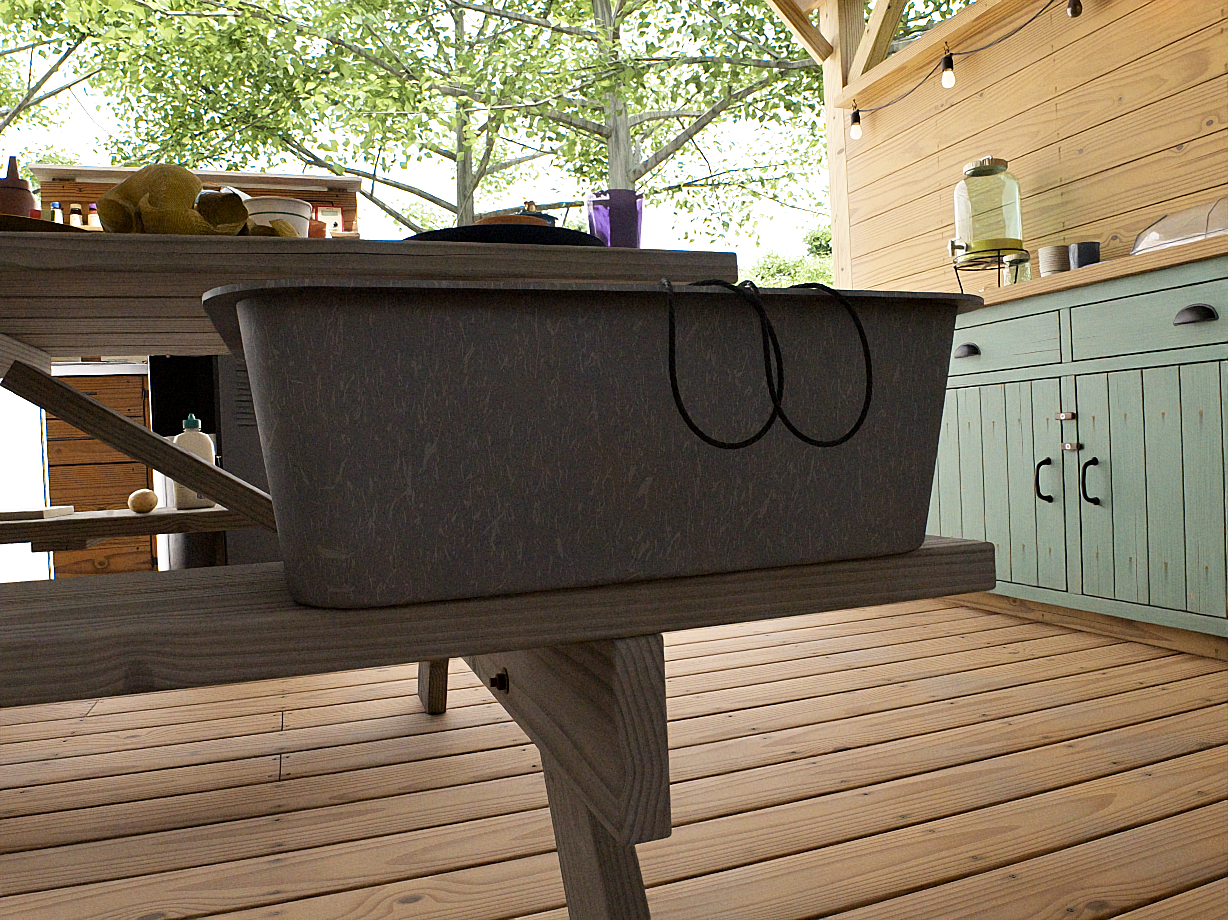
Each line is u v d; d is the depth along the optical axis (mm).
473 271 942
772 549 592
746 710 1730
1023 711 1629
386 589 506
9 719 1837
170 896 1057
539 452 528
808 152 16391
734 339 564
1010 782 1302
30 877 1109
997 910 951
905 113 3402
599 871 756
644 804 584
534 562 535
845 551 613
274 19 8817
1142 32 2419
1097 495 2104
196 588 621
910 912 959
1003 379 2375
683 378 555
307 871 1118
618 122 11871
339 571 499
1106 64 2539
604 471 544
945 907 965
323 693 1981
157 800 1368
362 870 1117
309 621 507
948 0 9776
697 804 1287
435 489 509
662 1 14727
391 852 1167
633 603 576
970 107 3073
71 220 3584
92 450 3160
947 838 1133
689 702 1801
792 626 2482
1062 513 2207
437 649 532
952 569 665
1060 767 1347
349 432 489
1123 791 1241
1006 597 2487
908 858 1085
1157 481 1949
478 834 1215
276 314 475
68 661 464
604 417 540
